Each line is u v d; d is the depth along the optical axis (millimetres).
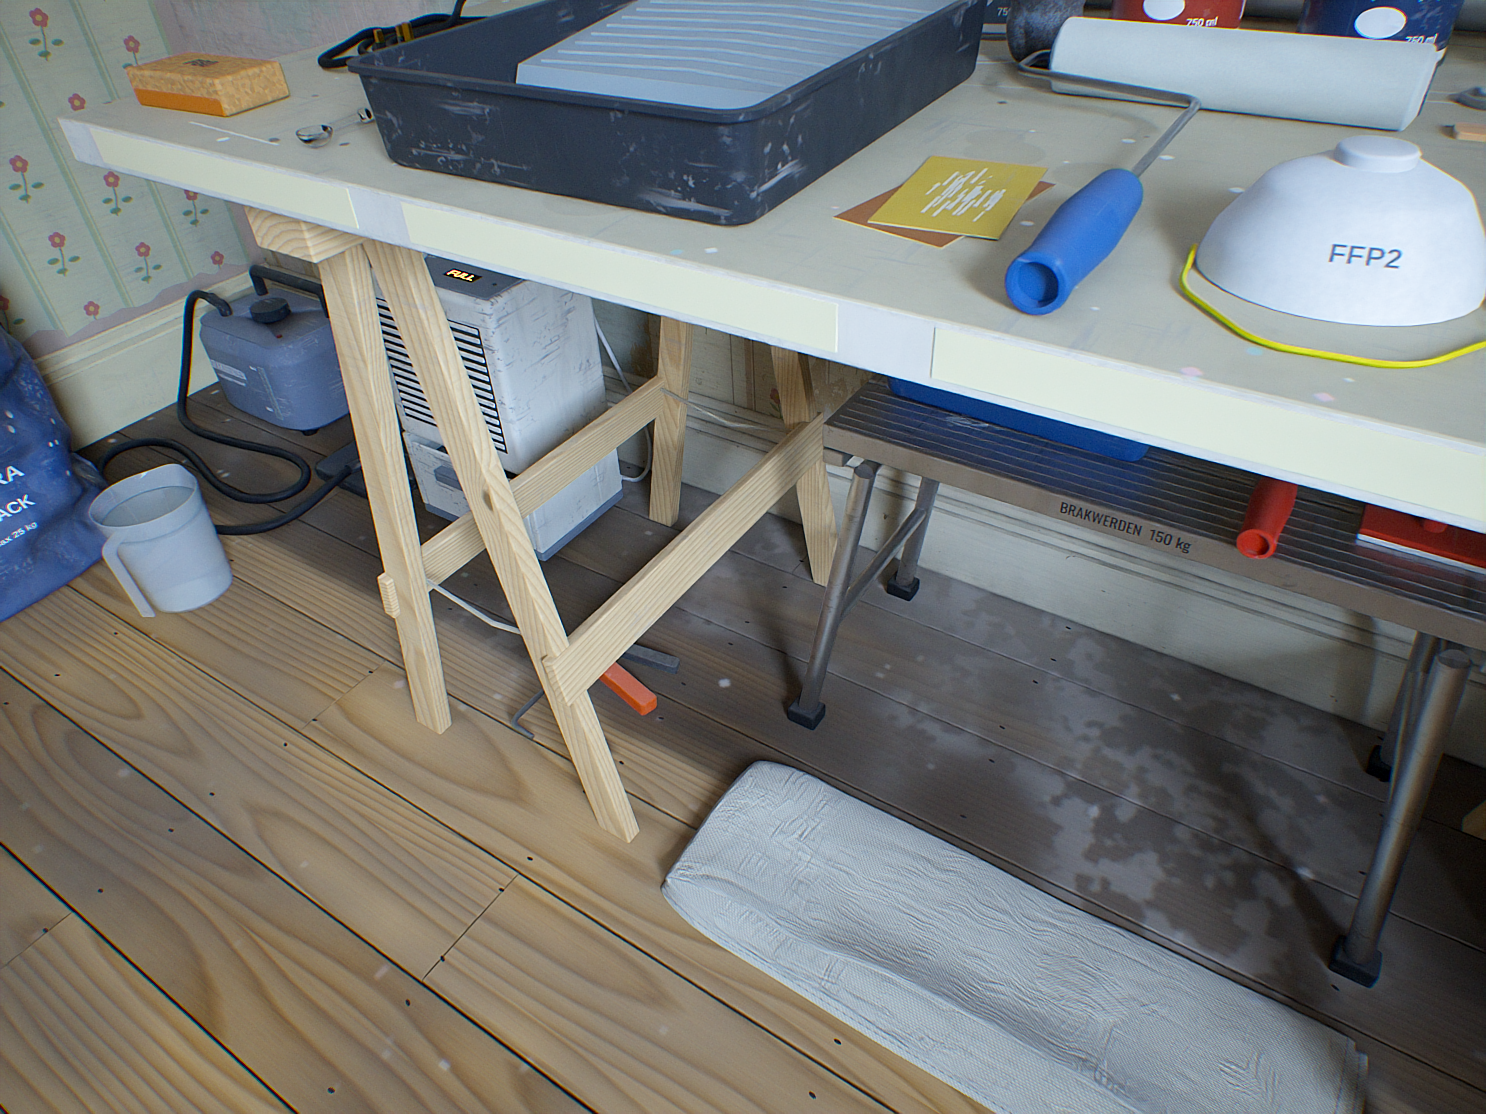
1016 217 527
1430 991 979
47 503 1504
